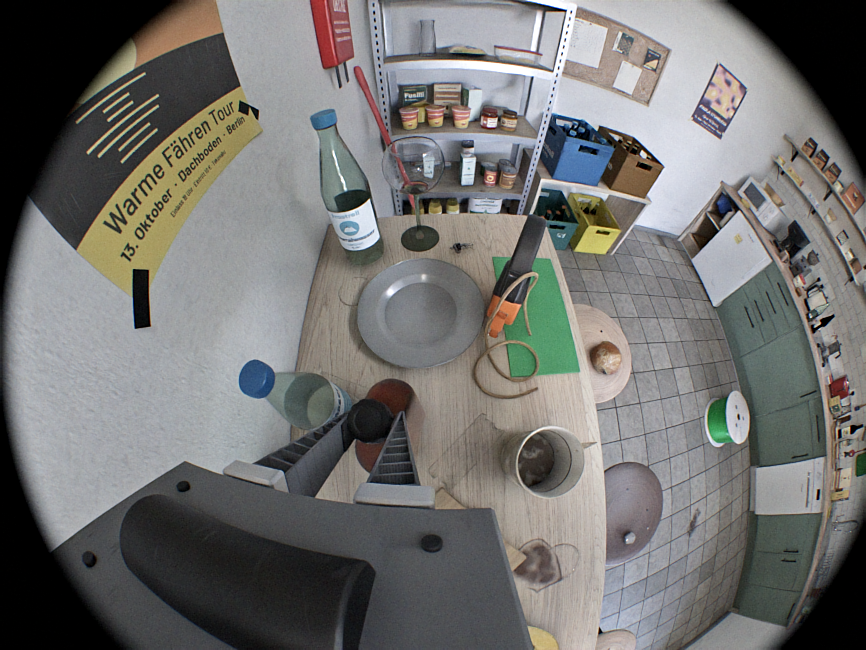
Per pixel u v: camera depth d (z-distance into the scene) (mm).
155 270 127
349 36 301
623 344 738
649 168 1096
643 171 1048
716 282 1578
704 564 888
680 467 1215
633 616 821
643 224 1913
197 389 186
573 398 392
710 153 988
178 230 146
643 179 1102
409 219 528
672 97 724
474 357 414
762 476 937
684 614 718
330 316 437
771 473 850
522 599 271
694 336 1578
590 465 352
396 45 696
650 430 1318
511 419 380
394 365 407
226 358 237
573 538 309
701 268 1738
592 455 358
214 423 205
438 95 936
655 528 521
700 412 1349
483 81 936
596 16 400
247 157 221
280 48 166
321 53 274
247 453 253
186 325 174
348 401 312
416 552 55
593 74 776
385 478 105
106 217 59
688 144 1011
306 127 346
